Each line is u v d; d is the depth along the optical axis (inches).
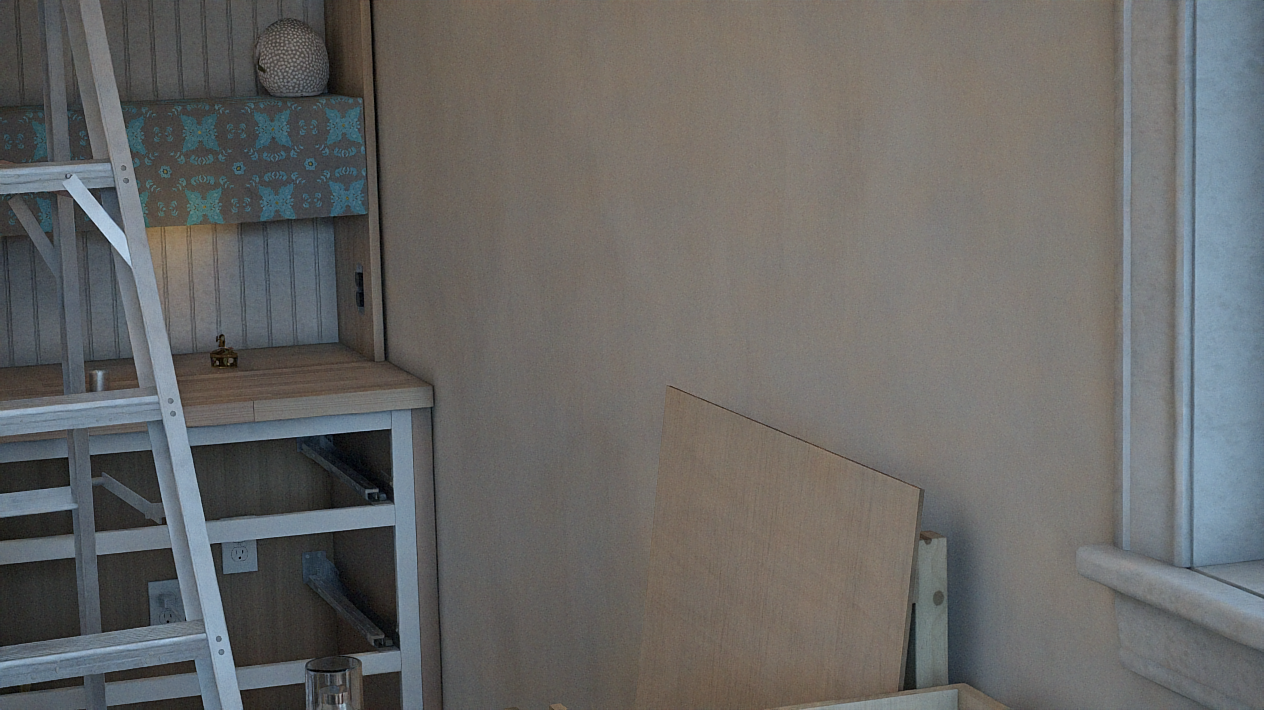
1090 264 96.14
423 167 183.53
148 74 199.94
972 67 103.80
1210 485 90.68
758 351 127.30
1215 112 88.78
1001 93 101.67
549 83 155.14
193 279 203.21
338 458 201.84
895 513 105.95
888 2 110.60
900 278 111.53
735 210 128.75
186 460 131.04
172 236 202.21
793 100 120.93
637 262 142.87
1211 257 89.48
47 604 202.38
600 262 148.78
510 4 161.28
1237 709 88.10
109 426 177.59
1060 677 100.72
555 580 161.49
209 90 201.68
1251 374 90.65
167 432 130.88
